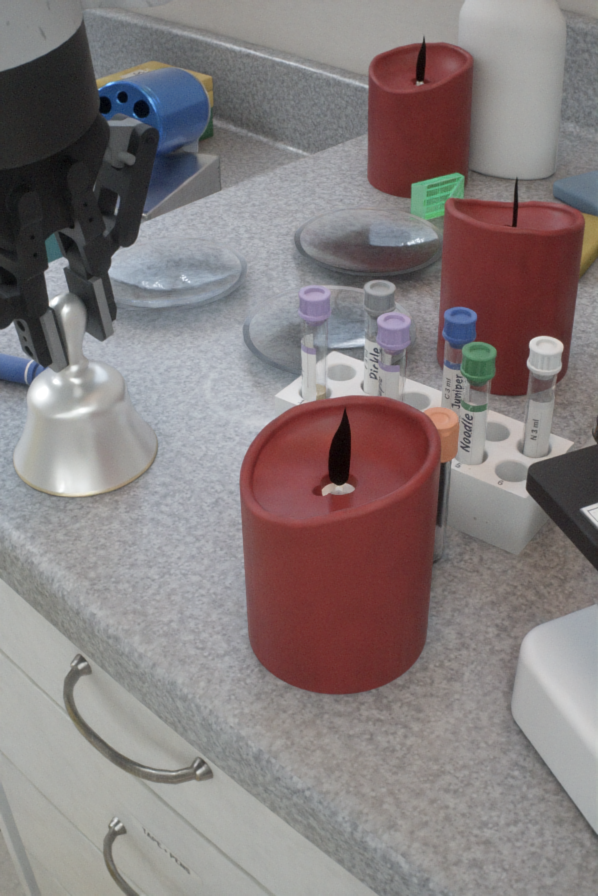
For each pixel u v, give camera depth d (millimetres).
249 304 723
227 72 1250
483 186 865
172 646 492
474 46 828
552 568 528
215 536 549
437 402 576
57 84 439
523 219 638
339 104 1151
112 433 573
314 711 462
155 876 752
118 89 1005
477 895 390
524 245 585
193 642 494
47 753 799
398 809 422
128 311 718
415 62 848
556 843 406
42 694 743
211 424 621
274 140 1243
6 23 409
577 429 614
